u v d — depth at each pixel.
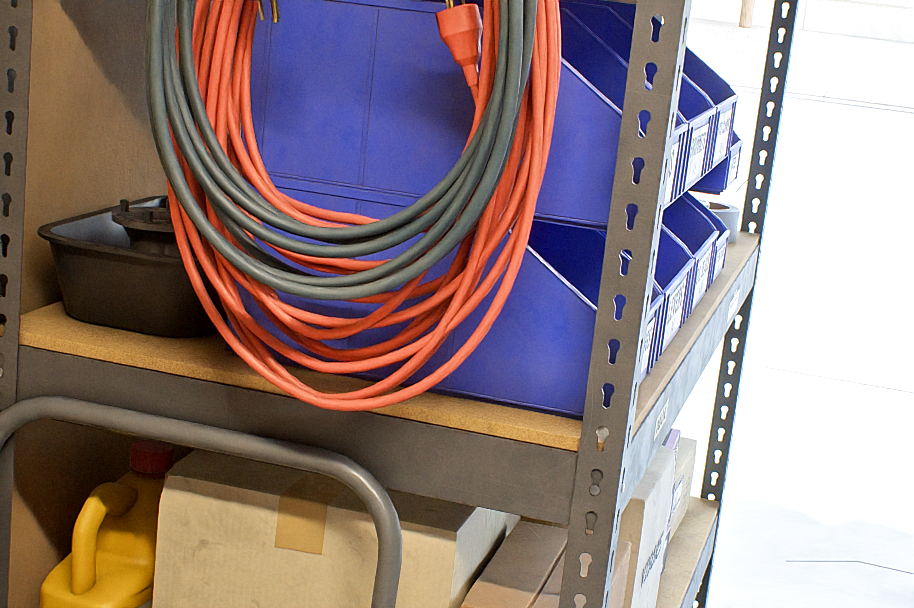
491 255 1.352
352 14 1.346
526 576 1.496
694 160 1.596
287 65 1.372
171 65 1.207
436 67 1.334
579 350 1.346
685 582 2.194
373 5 1.338
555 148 1.318
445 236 1.180
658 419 1.515
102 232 1.605
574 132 1.310
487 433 1.336
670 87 1.231
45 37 1.514
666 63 1.228
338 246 1.212
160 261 1.445
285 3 1.362
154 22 1.165
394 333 1.392
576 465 1.316
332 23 1.353
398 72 1.344
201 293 1.294
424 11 1.326
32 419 1.439
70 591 1.564
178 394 1.412
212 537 1.484
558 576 1.504
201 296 1.294
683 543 2.342
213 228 1.199
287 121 1.382
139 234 1.498
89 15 1.588
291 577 1.470
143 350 1.432
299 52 1.367
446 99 1.337
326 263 1.297
